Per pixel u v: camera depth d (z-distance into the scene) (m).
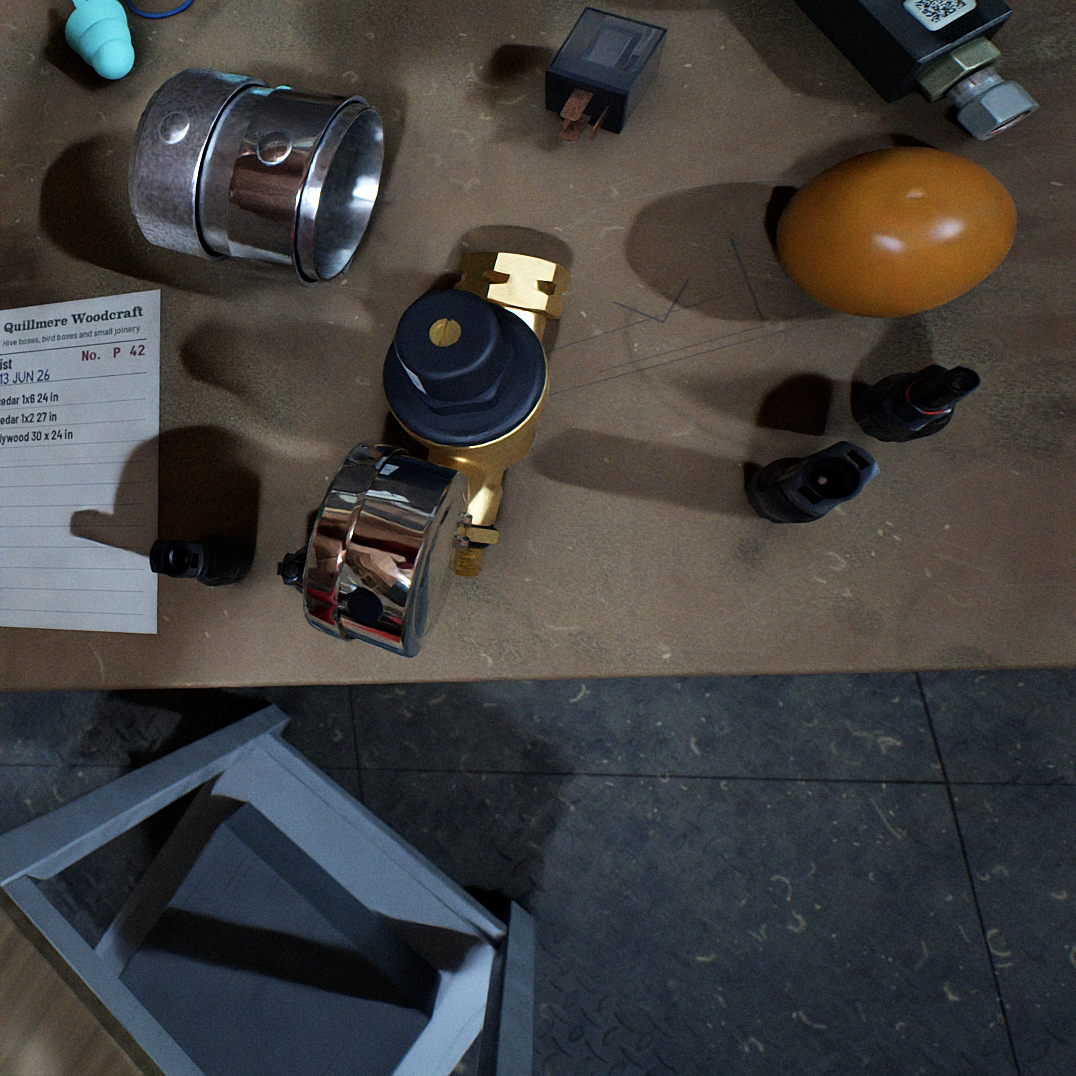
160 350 0.373
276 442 0.343
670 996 0.948
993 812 0.867
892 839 0.895
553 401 0.303
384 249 0.339
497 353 0.227
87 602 0.365
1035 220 0.257
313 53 0.368
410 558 0.218
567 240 0.311
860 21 0.269
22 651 0.374
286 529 0.335
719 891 0.947
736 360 0.282
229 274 0.366
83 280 0.397
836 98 0.284
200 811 1.054
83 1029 0.481
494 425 0.245
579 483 0.295
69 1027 0.485
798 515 0.233
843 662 0.257
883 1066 0.866
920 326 0.264
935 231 0.225
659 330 0.293
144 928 1.056
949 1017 0.853
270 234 0.284
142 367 0.375
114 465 0.371
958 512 0.252
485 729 1.072
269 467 0.343
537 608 0.293
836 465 0.223
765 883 0.931
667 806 0.980
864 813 0.908
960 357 0.258
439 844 1.070
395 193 0.342
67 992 0.489
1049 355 0.250
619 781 1.004
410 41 0.351
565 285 0.283
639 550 0.284
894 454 0.261
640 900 0.975
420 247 0.333
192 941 0.931
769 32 0.296
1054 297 0.252
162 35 0.403
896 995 0.872
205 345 0.364
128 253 0.389
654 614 0.279
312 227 0.278
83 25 0.389
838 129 0.282
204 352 0.364
